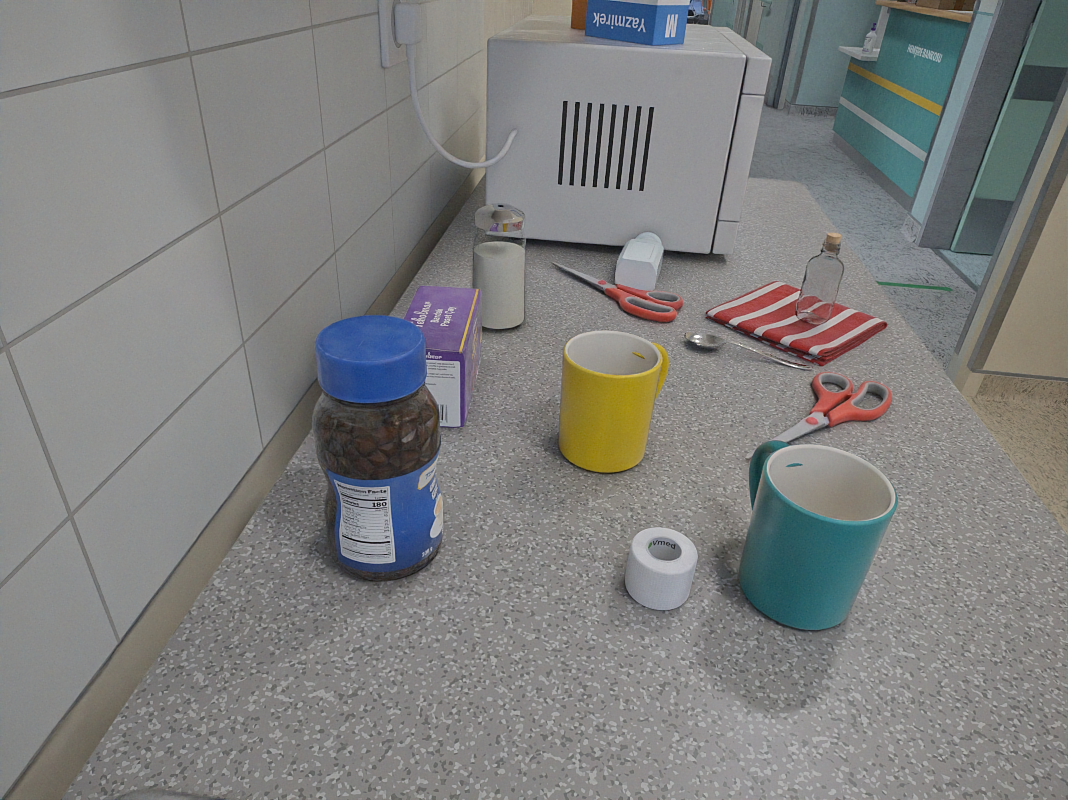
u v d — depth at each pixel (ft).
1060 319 7.849
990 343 8.078
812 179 16.714
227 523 1.865
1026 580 1.691
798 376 2.480
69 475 1.230
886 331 2.822
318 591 1.562
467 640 1.469
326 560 1.641
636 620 1.534
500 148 3.207
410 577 1.609
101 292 1.263
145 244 1.371
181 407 1.550
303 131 2.019
